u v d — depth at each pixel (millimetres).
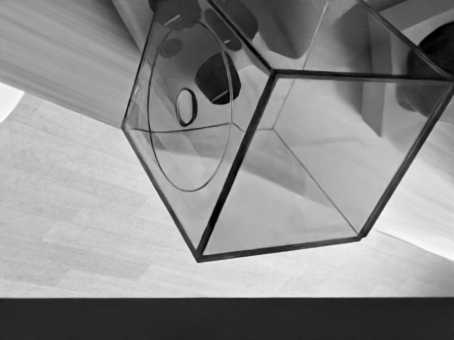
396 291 2460
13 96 970
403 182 514
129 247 1613
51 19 293
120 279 1680
